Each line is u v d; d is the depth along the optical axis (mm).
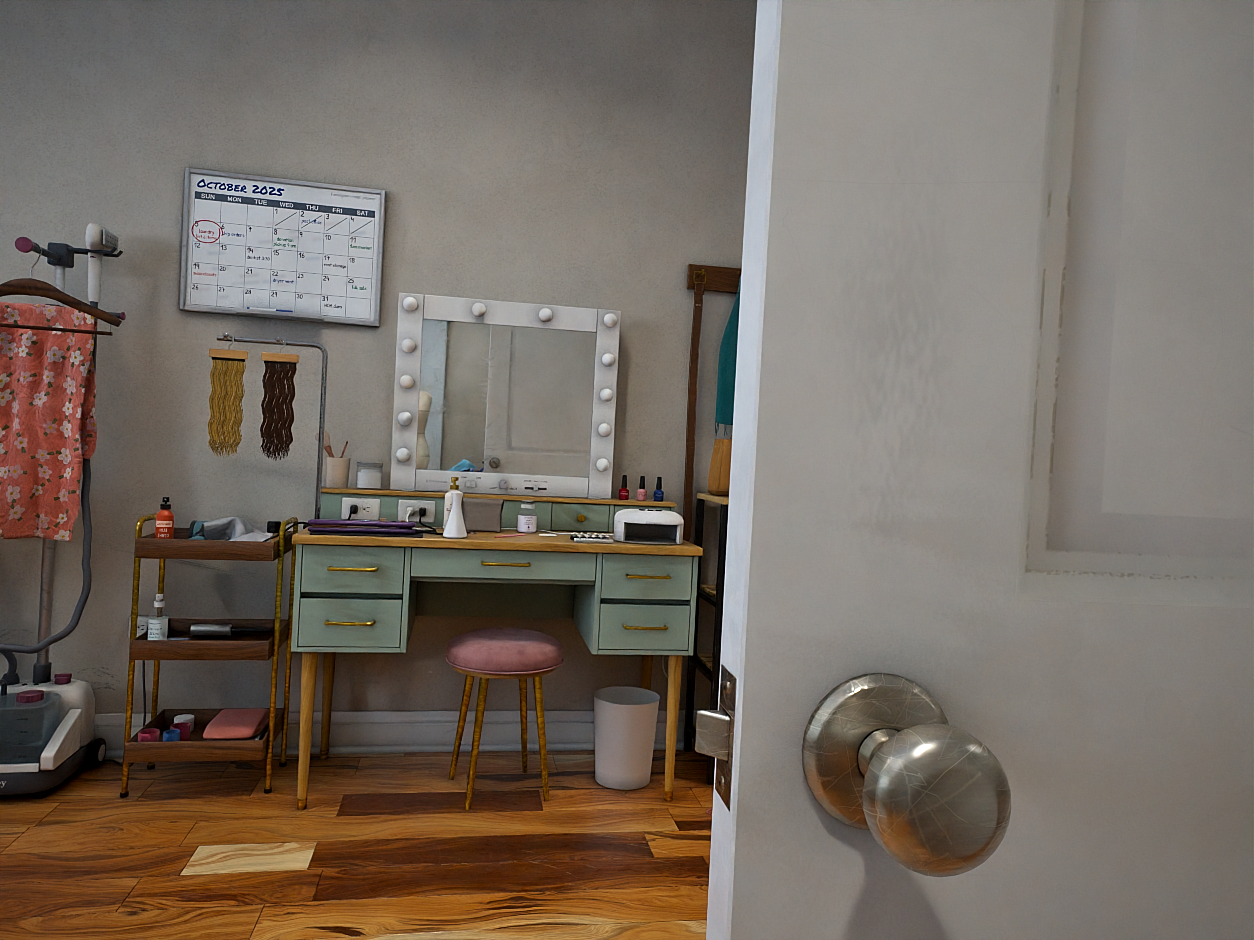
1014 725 392
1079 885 398
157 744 2462
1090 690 396
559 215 3009
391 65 2902
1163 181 398
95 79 2752
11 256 2723
